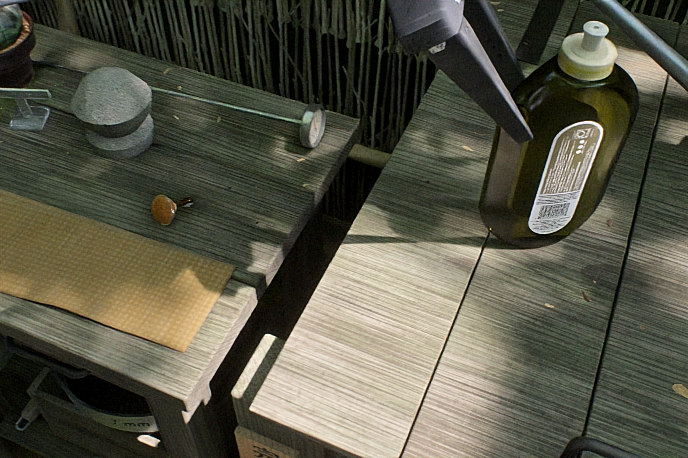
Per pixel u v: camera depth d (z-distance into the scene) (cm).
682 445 56.4
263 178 85.5
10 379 130.2
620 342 62.2
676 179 74.6
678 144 77.9
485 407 58.2
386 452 55.7
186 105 93.0
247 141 88.9
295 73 143.2
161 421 83.2
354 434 56.6
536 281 66.2
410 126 79.2
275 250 78.2
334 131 90.3
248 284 75.8
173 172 85.4
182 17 145.1
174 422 81.6
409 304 64.4
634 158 76.5
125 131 83.7
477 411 58.0
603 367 60.6
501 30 55.3
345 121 91.5
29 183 84.0
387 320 63.3
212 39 146.4
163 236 79.2
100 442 114.6
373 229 69.9
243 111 89.4
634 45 89.1
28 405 124.0
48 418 116.4
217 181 84.6
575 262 67.6
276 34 138.3
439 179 74.2
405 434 56.7
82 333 71.3
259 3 134.6
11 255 77.0
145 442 105.7
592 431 57.0
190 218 80.9
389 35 128.1
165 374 68.5
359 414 57.7
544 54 87.7
